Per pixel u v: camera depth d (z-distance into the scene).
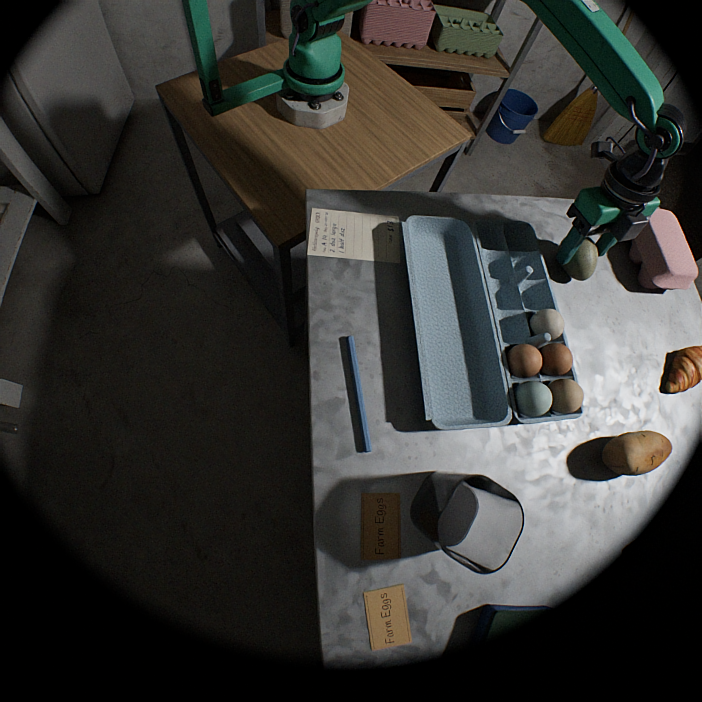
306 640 0.908
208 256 1.468
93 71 1.362
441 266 0.510
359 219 0.536
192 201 1.584
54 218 1.405
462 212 0.567
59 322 1.265
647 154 0.344
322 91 0.715
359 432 0.401
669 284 0.502
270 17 1.457
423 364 0.409
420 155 0.782
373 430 0.404
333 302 0.470
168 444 1.133
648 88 0.302
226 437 1.168
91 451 1.085
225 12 1.494
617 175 0.388
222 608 0.927
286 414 1.226
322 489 0.369
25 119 1.075
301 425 1.215
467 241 0.512
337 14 0.559
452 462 0.396
